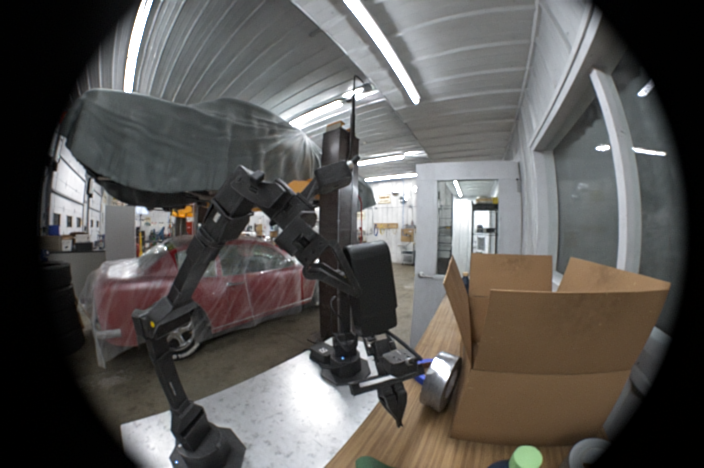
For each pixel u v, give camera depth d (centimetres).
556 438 18.6
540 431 20.7
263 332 236.0
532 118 93.3
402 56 92.0
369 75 109.1
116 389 70.3
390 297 26.5
